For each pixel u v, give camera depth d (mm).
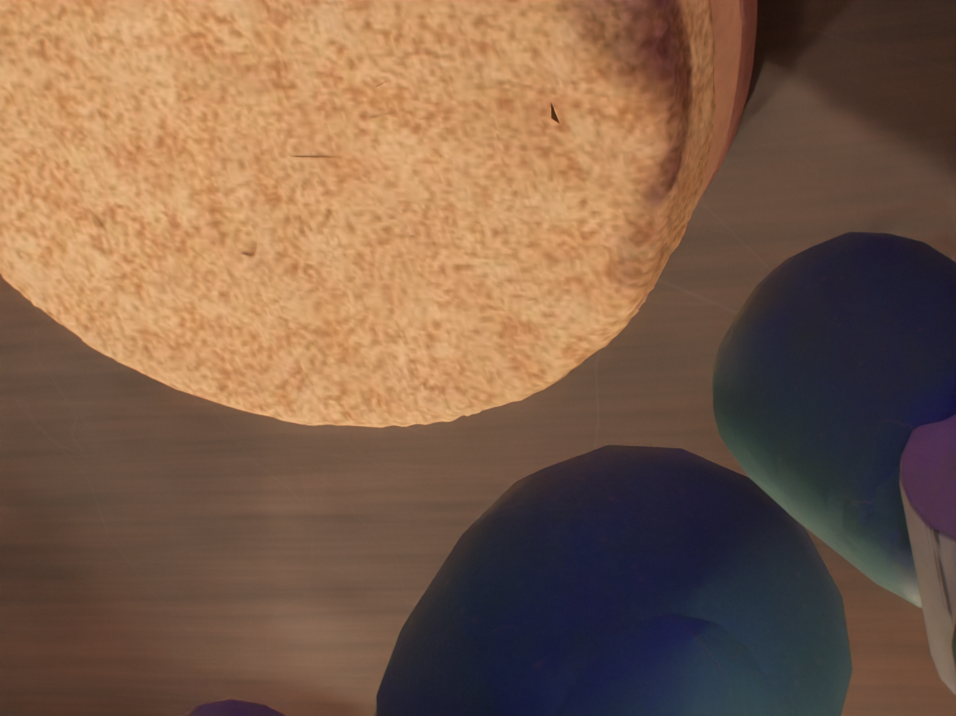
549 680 116
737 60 205
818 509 168
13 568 303
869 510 163
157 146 214
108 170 217
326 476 271
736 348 174
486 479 262
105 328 231
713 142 206
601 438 252
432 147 201
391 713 130
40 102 216
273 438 270
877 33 210
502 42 191
